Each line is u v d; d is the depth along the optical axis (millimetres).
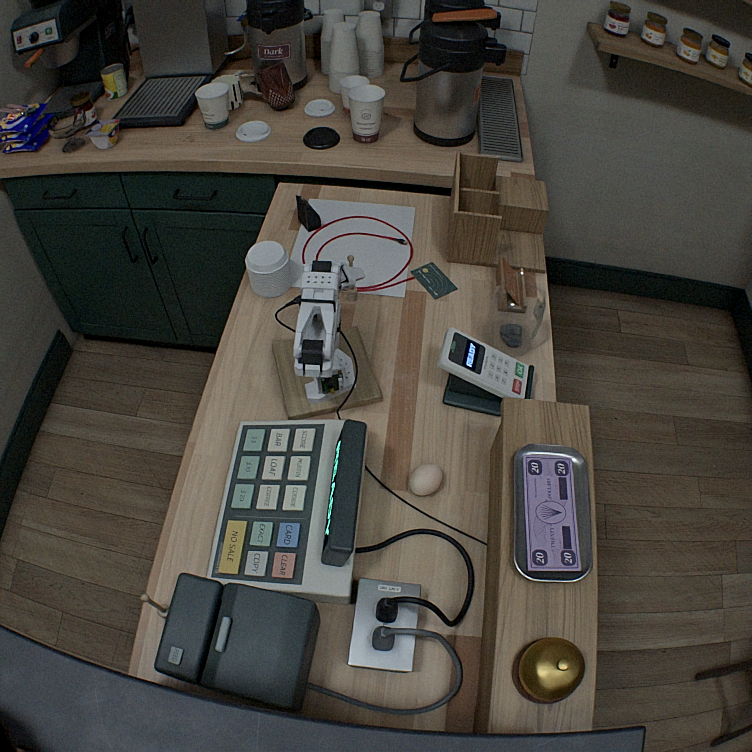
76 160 1411
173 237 1645
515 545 670
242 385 997
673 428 2017
